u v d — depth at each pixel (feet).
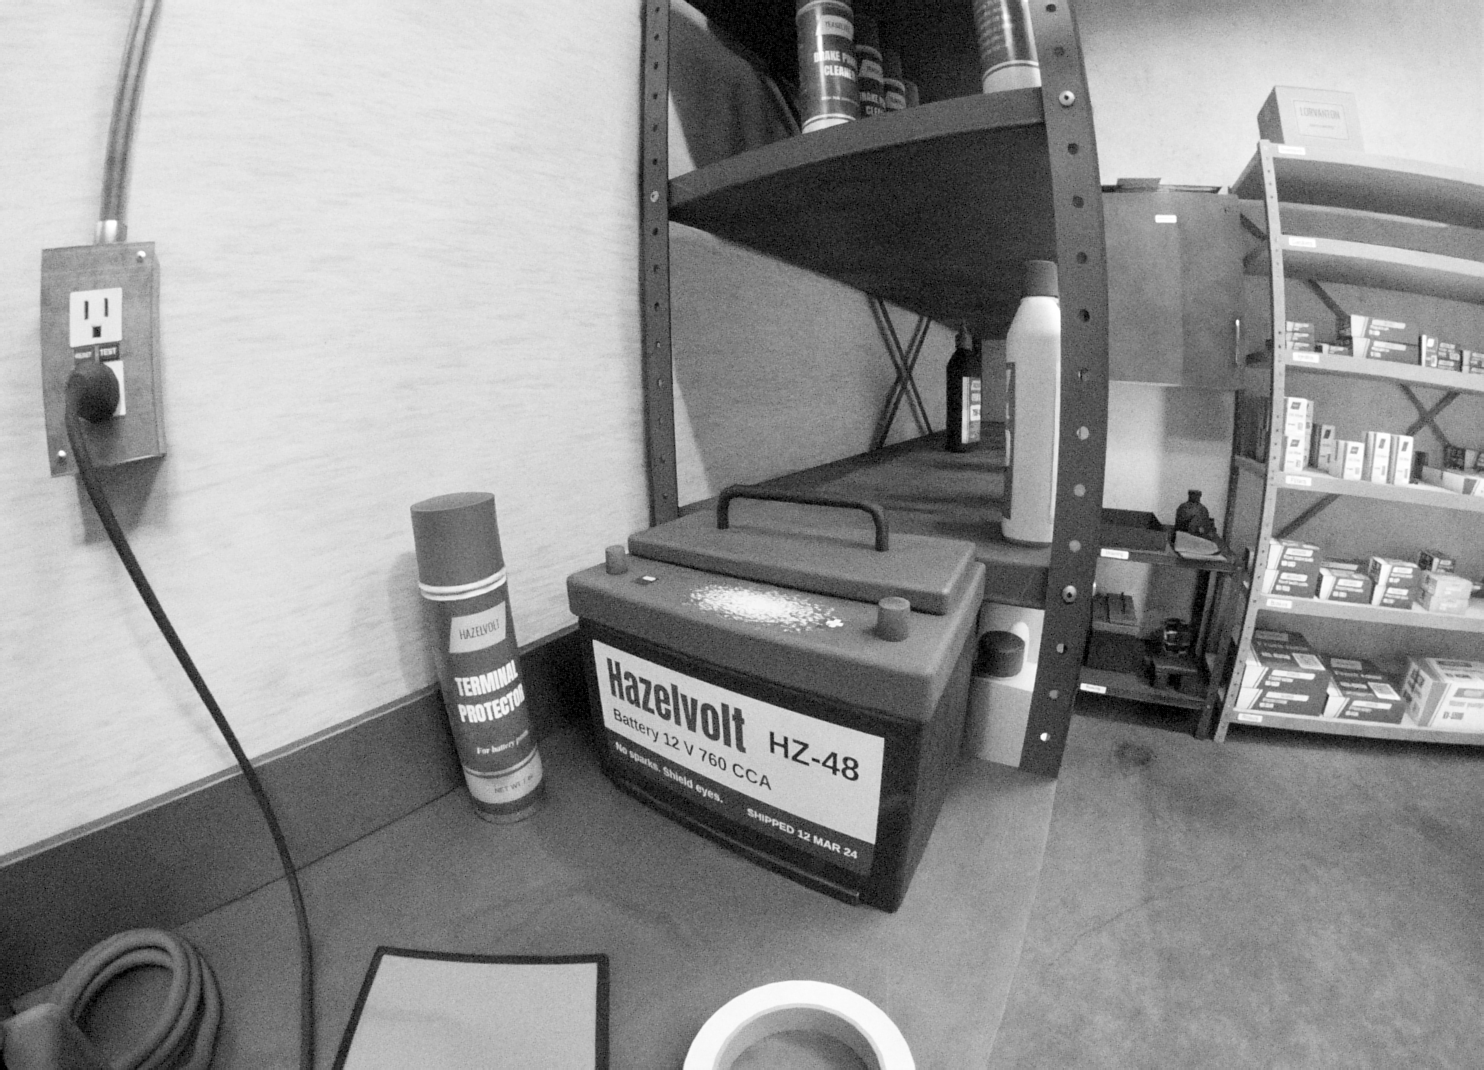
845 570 1.062
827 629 0.922
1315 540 4.313
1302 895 2.165
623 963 0.791
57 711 0.422
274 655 0.897
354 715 1.072
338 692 1.038
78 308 0.398
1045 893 3.108
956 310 4.078
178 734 0.670
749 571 1.172
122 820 0.473
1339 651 4.152
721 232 1.999
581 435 1.687
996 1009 0.648
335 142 0.884
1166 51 4.260
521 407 1.483
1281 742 3.819
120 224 0.469
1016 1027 2.159
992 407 6.672
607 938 0.844
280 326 0.869
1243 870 2.642
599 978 0.736
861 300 3.499
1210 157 4.335
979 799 1.191
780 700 0.946
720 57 2.040
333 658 1.031
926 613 0.966
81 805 0.432
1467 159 2.043
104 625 0.541
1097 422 1.052
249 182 0.731
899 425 4.312
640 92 1.695
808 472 2.716
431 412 1.240
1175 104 4.411
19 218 0.294
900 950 0.807
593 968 0.756
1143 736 4.624
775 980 0.766
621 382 1.813
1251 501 4.813
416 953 0.703
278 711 0.896
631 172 1.726
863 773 0.871
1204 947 2.201
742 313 2.376
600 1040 0.616
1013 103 1.018
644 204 1.716
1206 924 2.362
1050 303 1.267
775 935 0.866
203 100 0.579
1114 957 2.416
